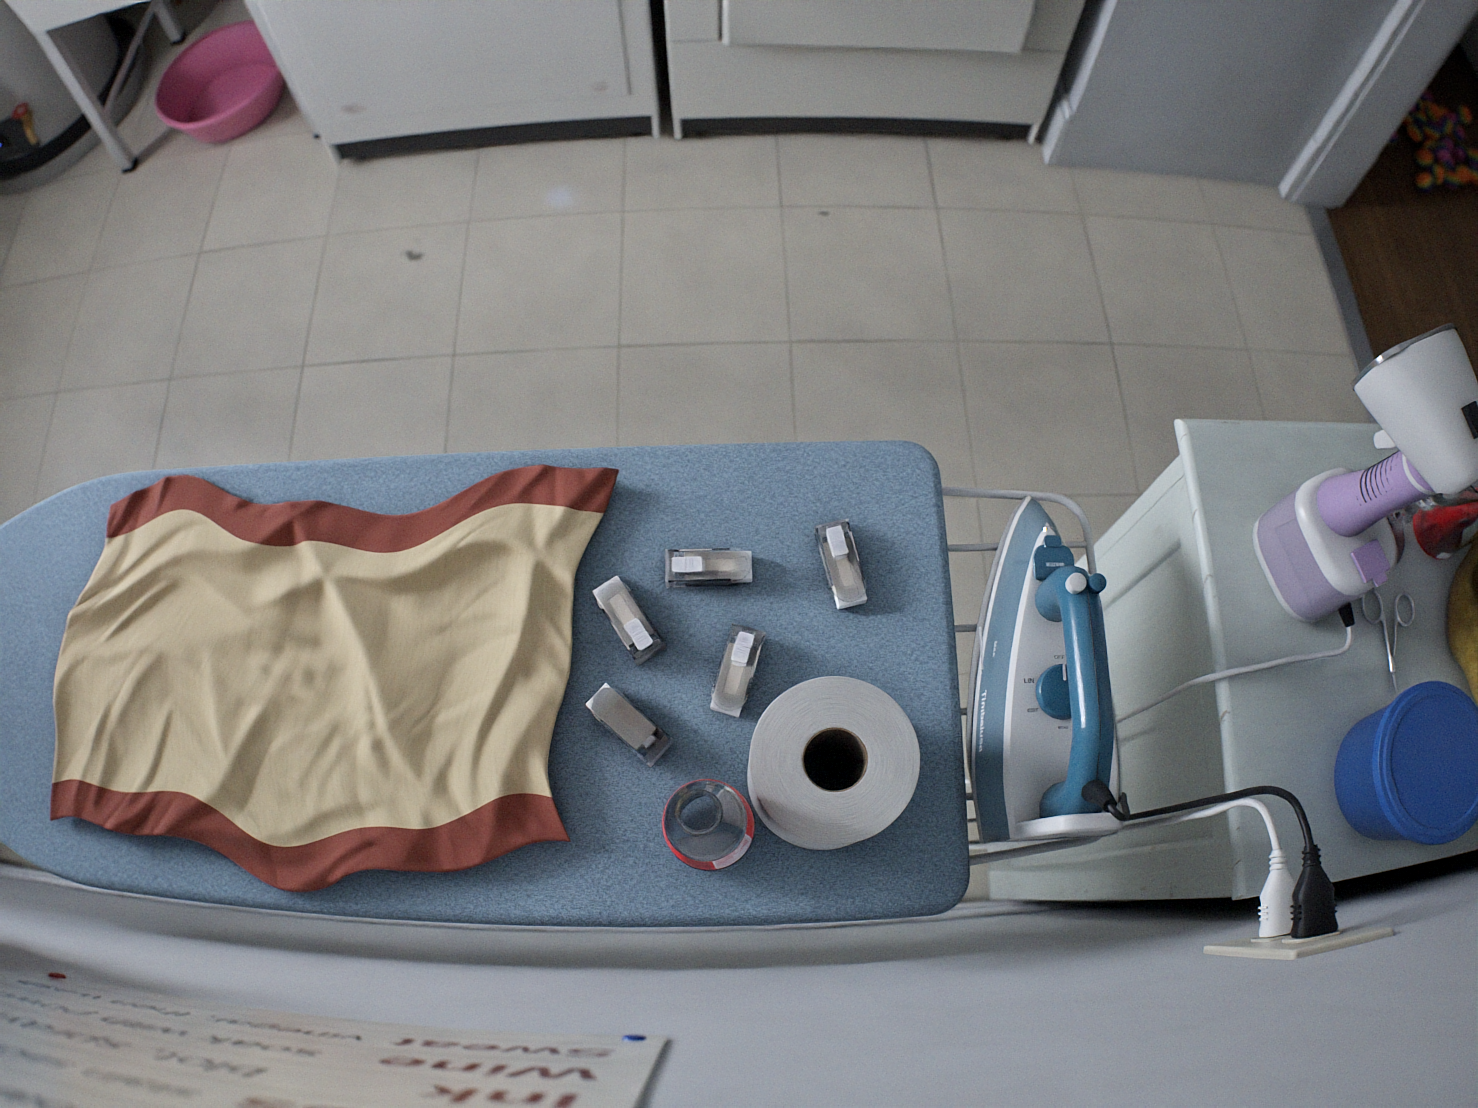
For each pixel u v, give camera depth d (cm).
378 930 121.6
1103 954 63.0
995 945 82.6
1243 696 75.3
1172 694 81.4
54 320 192.9
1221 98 174.9
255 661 77.9
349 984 55.2
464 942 106.5
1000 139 202.3
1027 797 70.9
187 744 75.6
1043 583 73.9
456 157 202.0
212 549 80.0
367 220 197.4
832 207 196.3
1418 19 139.0
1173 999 38.2
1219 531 79.7
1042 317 188.3
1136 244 194.1
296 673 77.7
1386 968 33.9
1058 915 122.3
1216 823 78.1
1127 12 156.0
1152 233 195.0
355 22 159.7
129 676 77.2
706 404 182.9
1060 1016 38.3
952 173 199.2
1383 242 196.3
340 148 195.9
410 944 97.6
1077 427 181.1
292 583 79.3
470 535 80.1
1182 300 189.9
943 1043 35.0
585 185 198.7
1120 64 169.2
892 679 78.4
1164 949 60.2
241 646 78.2
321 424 182.8
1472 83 217.0
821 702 68.1
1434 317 190.2
